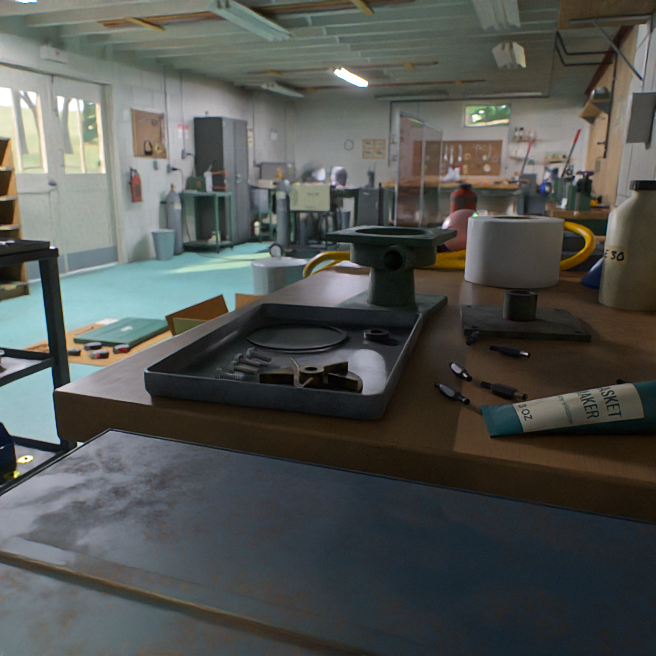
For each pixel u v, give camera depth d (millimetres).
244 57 6954
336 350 610
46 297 1844
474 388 514
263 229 10698
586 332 667
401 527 303
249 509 318
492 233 955
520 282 955
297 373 518
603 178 5611
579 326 693
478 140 10538
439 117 10689
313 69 7734
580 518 312
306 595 254
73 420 501
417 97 9831
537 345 644
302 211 7393
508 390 488
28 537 293
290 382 498
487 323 704
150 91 7291
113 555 280
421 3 4719
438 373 552
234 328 659
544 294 916
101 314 4634
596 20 1526
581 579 265
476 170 10670
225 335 637
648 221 781
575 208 3727
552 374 551
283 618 237
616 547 288
